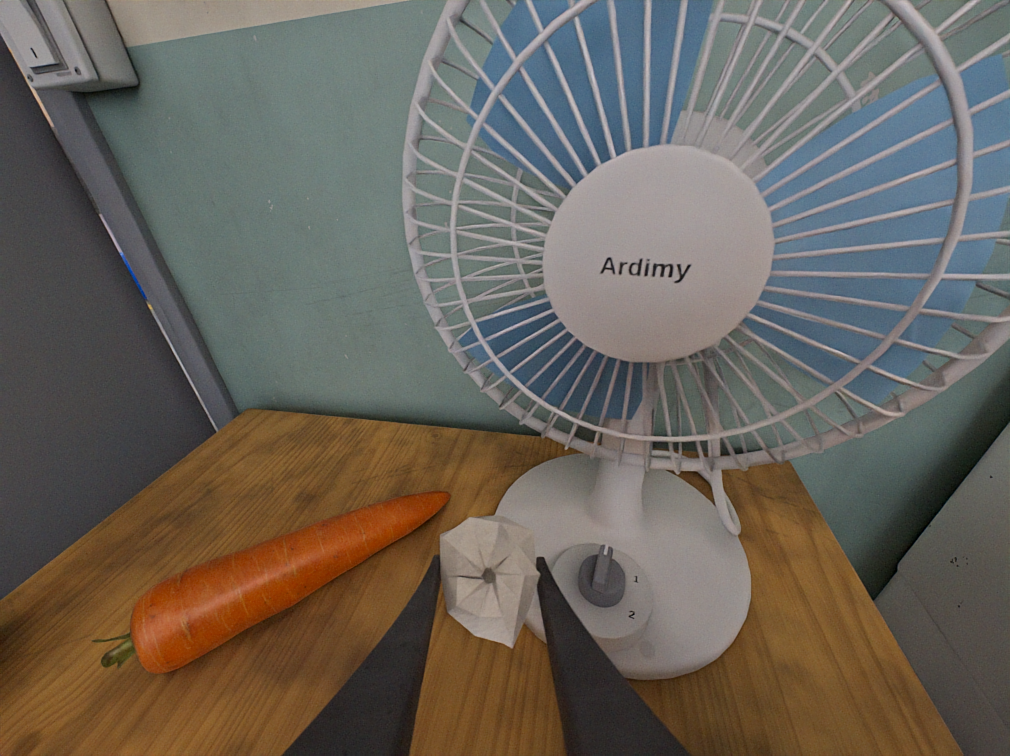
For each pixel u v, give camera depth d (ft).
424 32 1.052
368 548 1.084
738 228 0.421
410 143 0.588
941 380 0.509
